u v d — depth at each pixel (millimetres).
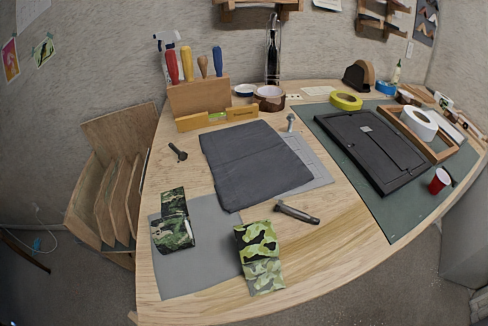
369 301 752
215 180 352
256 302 199
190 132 483
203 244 263
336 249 248
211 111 533
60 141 608
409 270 826
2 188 490
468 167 340
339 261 233
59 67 409
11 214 670
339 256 239
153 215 297
